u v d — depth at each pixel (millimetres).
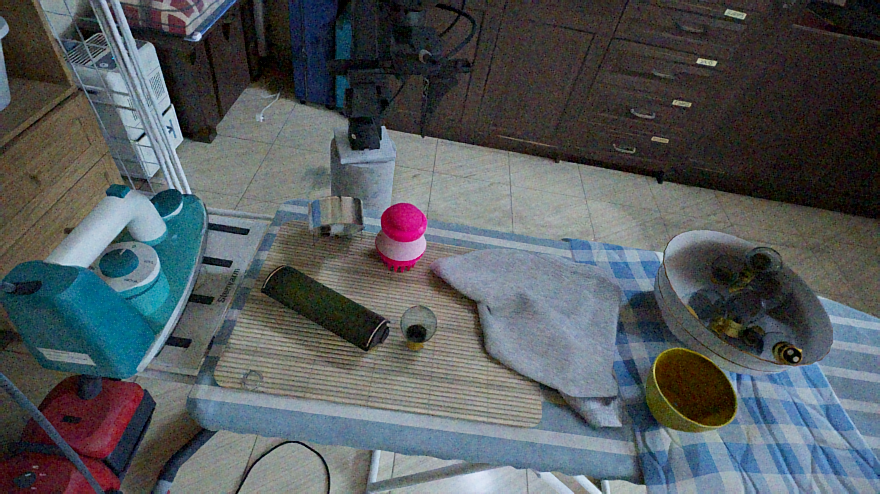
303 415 519
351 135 848
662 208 2426
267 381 535
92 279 439
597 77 2164
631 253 794
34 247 1339
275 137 2297
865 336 755
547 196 2332
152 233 561
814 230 2517
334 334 591
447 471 1114
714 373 575
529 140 2434
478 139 2516
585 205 2333
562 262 745
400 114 2372
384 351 586
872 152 2404
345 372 558
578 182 2462
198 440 1256
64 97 1371
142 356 519
